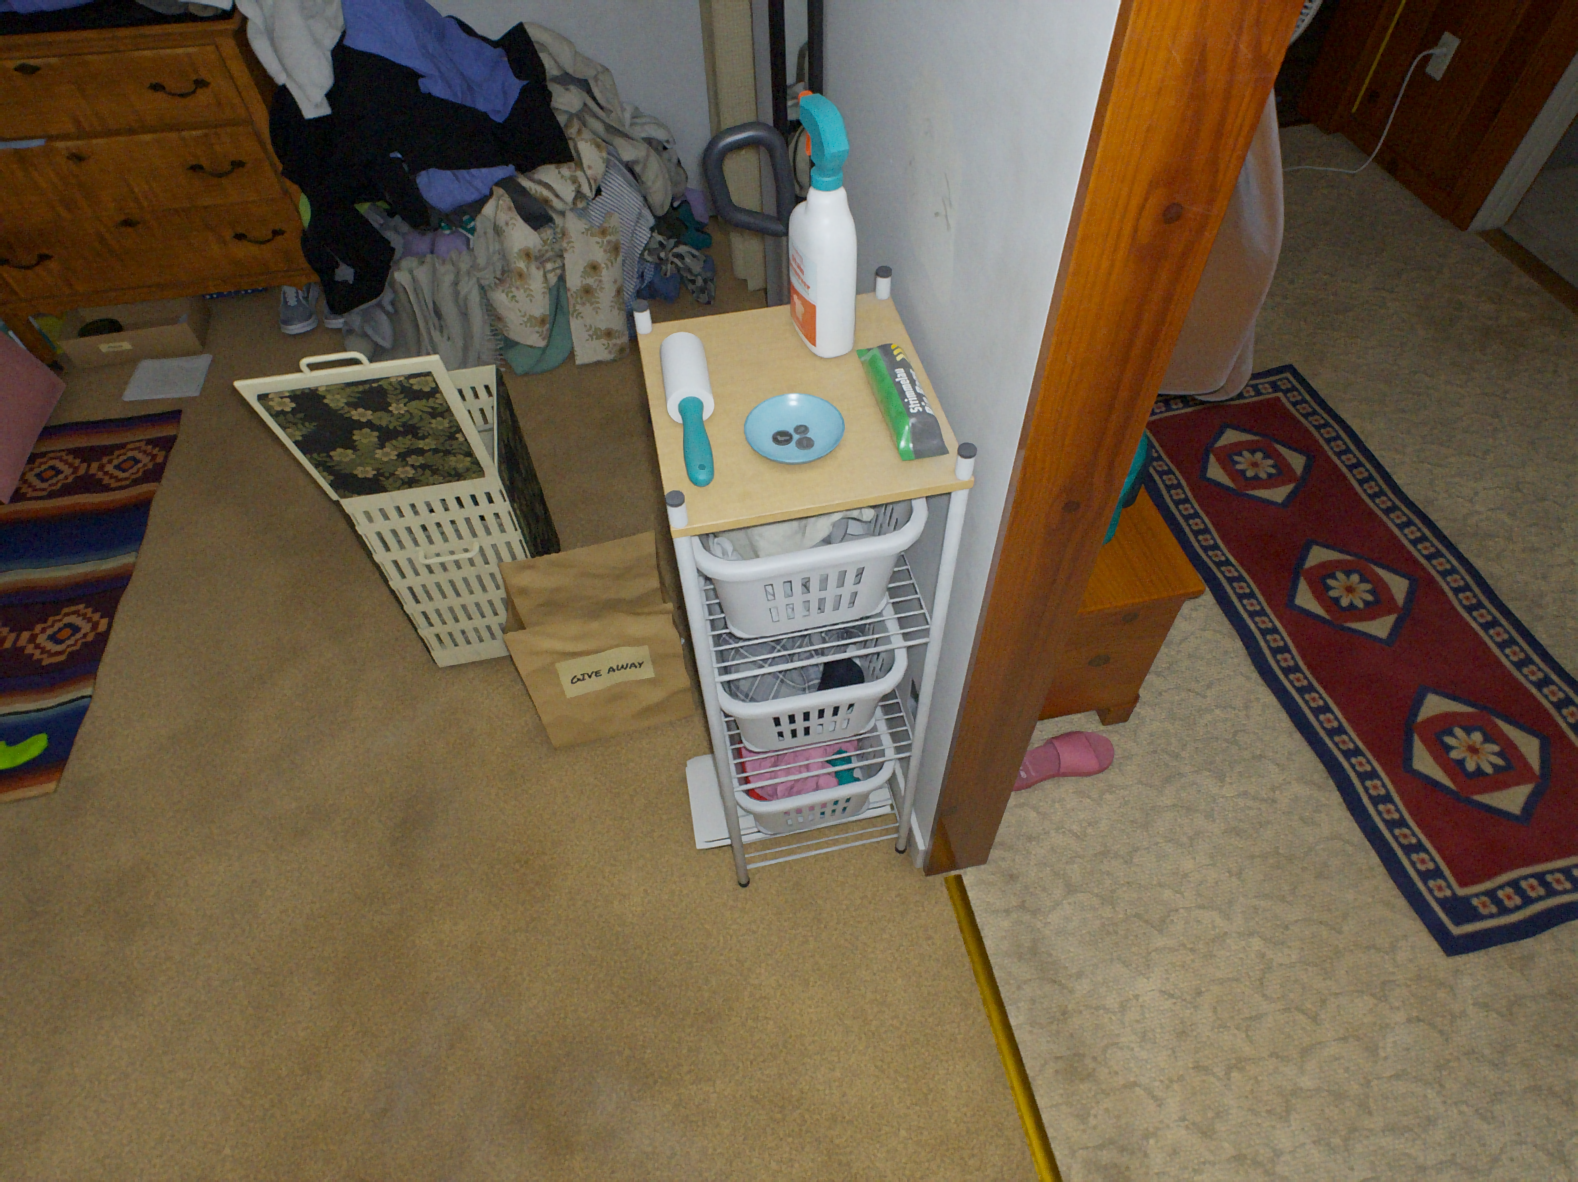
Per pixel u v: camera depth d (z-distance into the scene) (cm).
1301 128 343.2
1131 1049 155.5
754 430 101.4
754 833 178.1
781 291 147.4
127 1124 152.4
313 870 177.4
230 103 223.9
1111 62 62.1
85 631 212.5
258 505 236.8
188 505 237.2
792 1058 155.5
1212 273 107.1
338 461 148.5
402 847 179.7
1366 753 187.2
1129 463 92.8
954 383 105.5
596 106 255.7
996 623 110.7
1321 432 244.2
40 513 235.7
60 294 250.5
